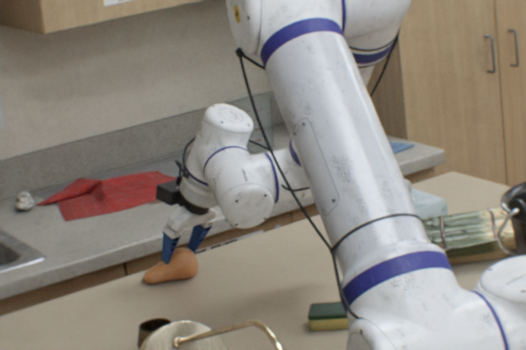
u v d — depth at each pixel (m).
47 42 3.407
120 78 3.542
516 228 2.087
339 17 1.958
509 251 2.176
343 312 2.359
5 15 3.249
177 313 2.532
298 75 1.870
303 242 2.848
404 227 1.748
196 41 3.648
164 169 3.487
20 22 3.168
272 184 2.455
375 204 1.759
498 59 3.628
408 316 1.668
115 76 3.533
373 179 1.778
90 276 2.925
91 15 3.103
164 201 2.658
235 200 2.401
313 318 2.361
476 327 1.667
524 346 1.673
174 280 2.711
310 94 1.851
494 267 1.777
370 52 2.072
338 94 1.843
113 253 2.900
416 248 1.717
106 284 2.733
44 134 3.451
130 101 3.571
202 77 3.680
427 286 1.689
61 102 3.461
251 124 2.538
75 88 3.475
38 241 3.015
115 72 3.531
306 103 1.850
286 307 2.499
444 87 3.537
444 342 1.649
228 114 2.536
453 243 2.676
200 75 3.675
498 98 3.652
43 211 3.244
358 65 2.101
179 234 2.632
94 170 3.529
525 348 1.673
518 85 3.685
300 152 1.855
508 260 1.796
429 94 3.513
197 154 2.544
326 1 1.944
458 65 3.550
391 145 3.445
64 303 2.651
